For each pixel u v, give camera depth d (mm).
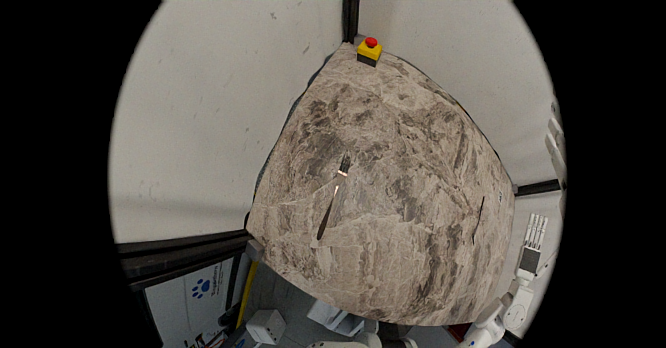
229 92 144
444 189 317
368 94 362
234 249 238
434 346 439
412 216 312
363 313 278
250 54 145
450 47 208
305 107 362
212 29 57
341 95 363
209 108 122
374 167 332
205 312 420
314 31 248
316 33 258
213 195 181
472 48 147
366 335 271
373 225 314
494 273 233
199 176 140
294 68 276
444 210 308
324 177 333
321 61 363
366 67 379
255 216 325
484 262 258
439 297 264
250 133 244
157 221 55
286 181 335
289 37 195
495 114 220
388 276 293
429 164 328
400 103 356
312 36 258
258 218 324
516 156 201
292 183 334
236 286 929
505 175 301
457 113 351
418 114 350
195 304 328
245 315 923
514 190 265
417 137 340
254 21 110
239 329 744
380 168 332
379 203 321
